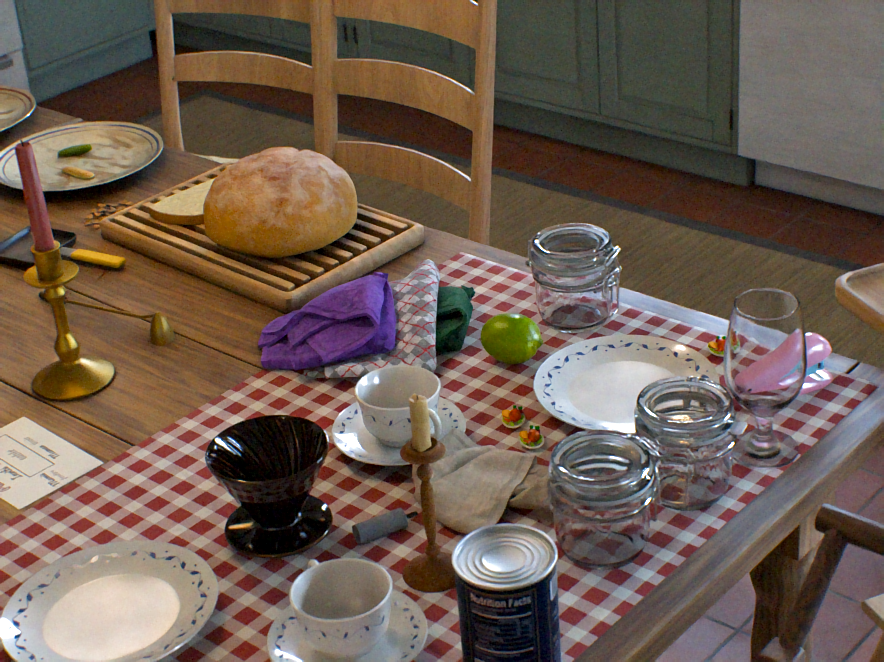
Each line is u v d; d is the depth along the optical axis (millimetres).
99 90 4873
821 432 1663
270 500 1504
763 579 1842
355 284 1873
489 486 1605
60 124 2569
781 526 1557
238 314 1983
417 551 1543
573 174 4081
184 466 1700
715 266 3587
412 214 3941
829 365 1775
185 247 2096
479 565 1329
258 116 4576
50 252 1783
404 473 1657
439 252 2086
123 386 1855
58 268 1798
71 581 1528
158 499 1652
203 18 4972
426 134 4380
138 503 1648
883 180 3607
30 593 1509
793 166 3750
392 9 2575
